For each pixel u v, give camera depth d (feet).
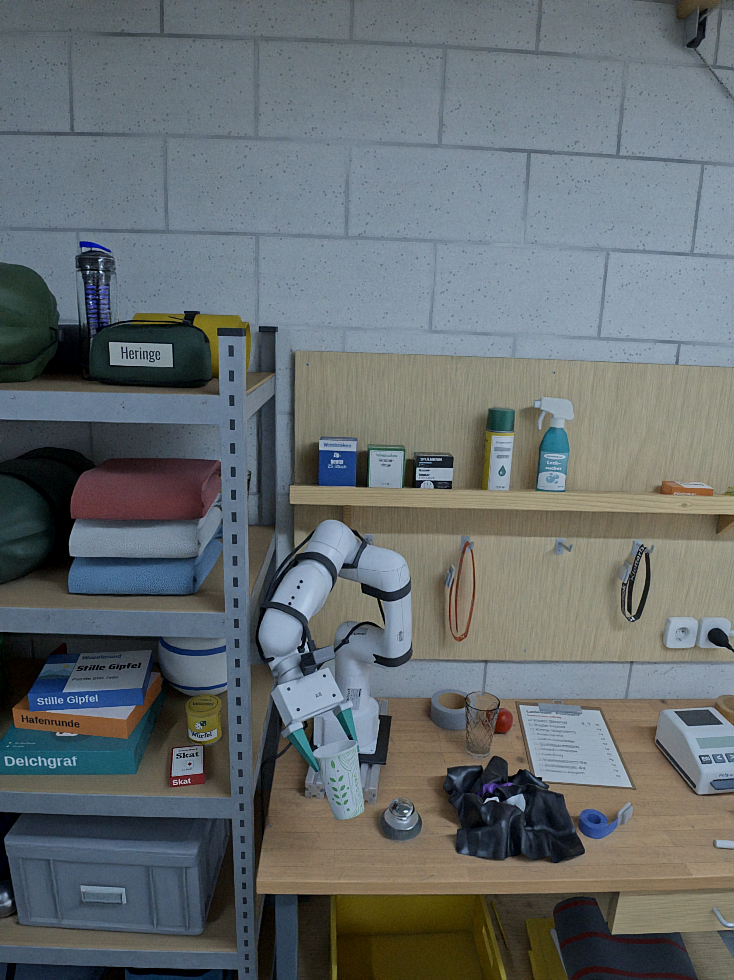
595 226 4.736
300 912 5.802
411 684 5.655
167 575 3.734
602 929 5.282
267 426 4.973
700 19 4.226
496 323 4.895
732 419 5.070
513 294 4.845
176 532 3.703
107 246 4.672
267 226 4.672
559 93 4.499
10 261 4.675
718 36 4.424
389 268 4.772
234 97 4.447
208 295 4.782
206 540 4.016
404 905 5.499
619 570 5.278
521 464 5.113
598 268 4.813
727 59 4.464
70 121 4.450
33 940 4.229
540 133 4.563
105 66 4.368
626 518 5.254
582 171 4.636
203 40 4.348
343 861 3.871
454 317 4.876
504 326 4.903
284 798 4.381
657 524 5.276
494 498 4.743
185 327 3.504
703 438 5.103
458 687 5.676
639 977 4.900
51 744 4.048
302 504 5.143
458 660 5.609
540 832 4.017
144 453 5.068
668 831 4.166
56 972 4.680
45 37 4.307
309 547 4.055
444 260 4.769
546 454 4.849
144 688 4.334
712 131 4.586
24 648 5.464
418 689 5.669
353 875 3.771
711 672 5.721
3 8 4.250
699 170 4.653
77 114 4.440
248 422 5.031
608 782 4.613
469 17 4.359
